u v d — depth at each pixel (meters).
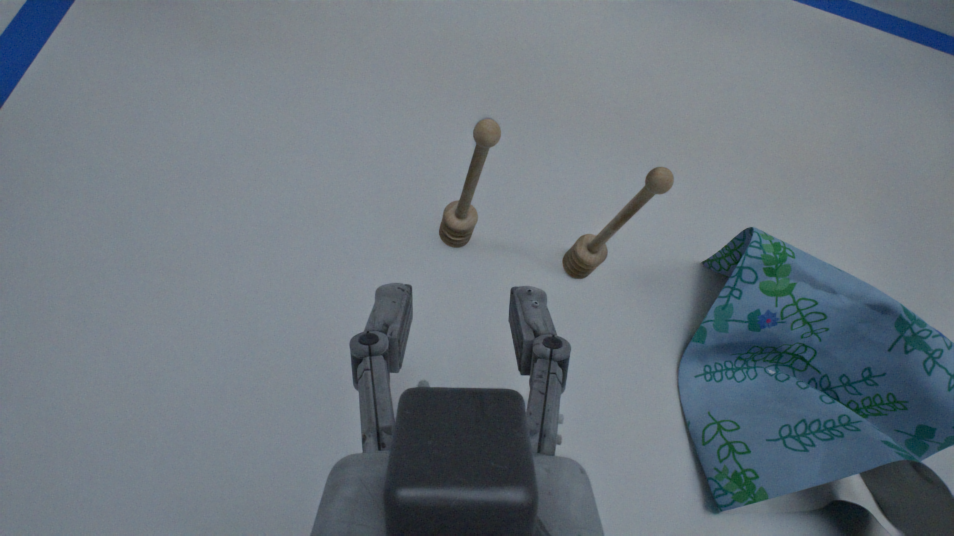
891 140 0.420
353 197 0.319
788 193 0.380
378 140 0.337
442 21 0.383
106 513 0.239
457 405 0.089
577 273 0.318
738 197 0.370
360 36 0.365
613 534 0.274
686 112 0.391
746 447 0.277
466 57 0.374
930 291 0.370
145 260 0.285
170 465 0.251
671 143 0.378
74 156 0.299
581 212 0.343
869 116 0.426
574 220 0.340
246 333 0.280
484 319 0.305
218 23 0.349
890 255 0.376
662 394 0.307
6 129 0.298
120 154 0.304
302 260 0.300
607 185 0.355
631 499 0.282
